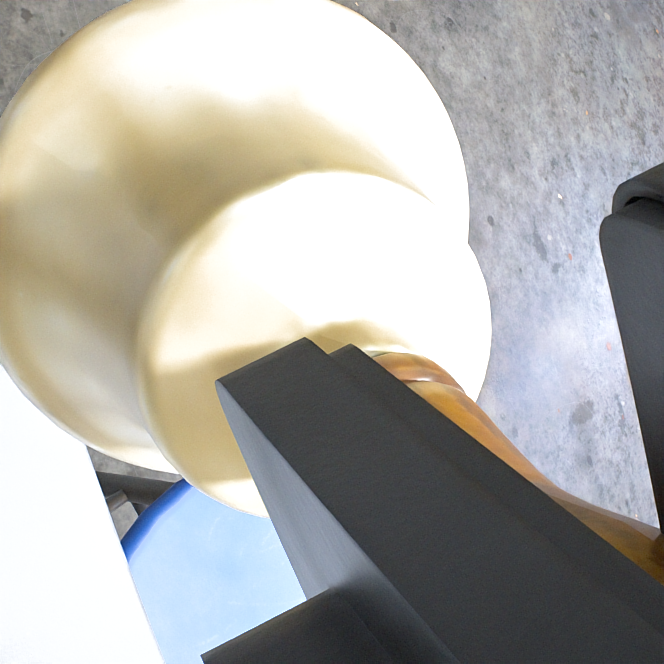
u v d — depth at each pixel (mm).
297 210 118
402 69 165
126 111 144
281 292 116
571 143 1858
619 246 61
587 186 1865
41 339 156
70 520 284
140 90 145
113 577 289
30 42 1151
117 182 138
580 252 1806
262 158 126
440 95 1630
